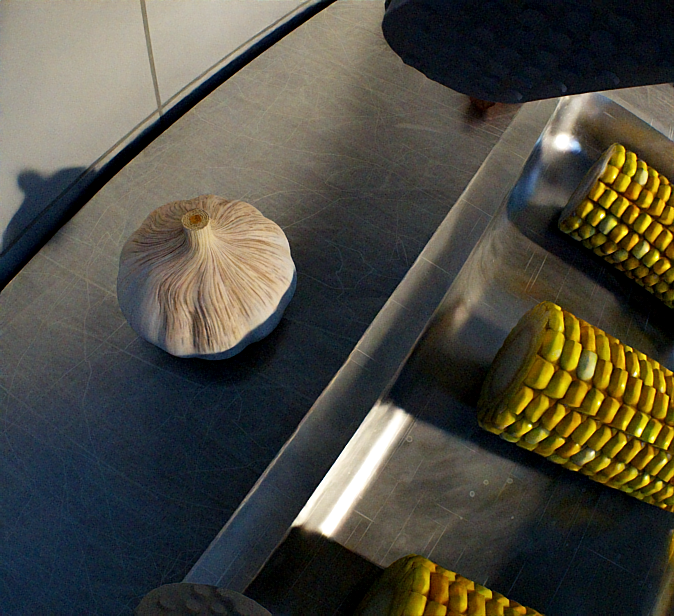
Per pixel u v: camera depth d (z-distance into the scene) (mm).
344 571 149
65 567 136
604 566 158
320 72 251
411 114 245
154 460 157
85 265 184
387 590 125
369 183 221
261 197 209
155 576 140
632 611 149
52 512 143
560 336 141
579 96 222
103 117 193
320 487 130
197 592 70
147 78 203
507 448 174
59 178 190
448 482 166
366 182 221
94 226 192
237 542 115
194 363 174
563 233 223
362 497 160
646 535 164
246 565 113
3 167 157
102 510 147
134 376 169
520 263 212
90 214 195
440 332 186
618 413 137
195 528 149
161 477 155
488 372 180
